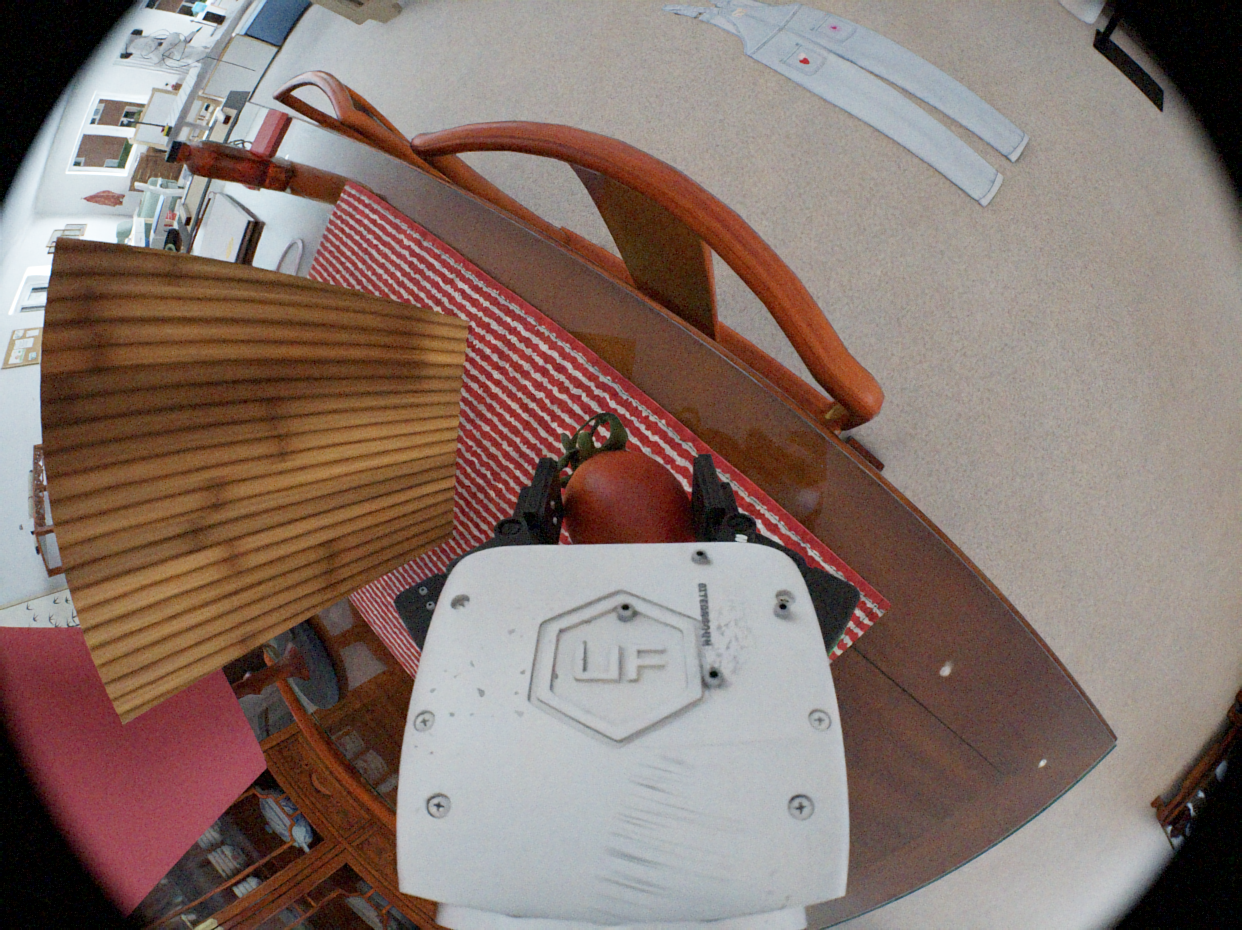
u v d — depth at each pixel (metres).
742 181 0.984
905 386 0.920
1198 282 0.418
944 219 0.807
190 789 0.235
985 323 0.813
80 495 0.087
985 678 0.233
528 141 0.314
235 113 0.568
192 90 1.071
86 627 0.085
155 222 2.210
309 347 0.206
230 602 0.173
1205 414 0.485
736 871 0.054
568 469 0.322
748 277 0.276
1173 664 0.554
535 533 0.162
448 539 0.367
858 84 0.794
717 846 0.058
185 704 0.284
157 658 0.124
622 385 0.298
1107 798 0.632
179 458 0.140
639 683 0.089
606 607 0.107
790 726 0.078
